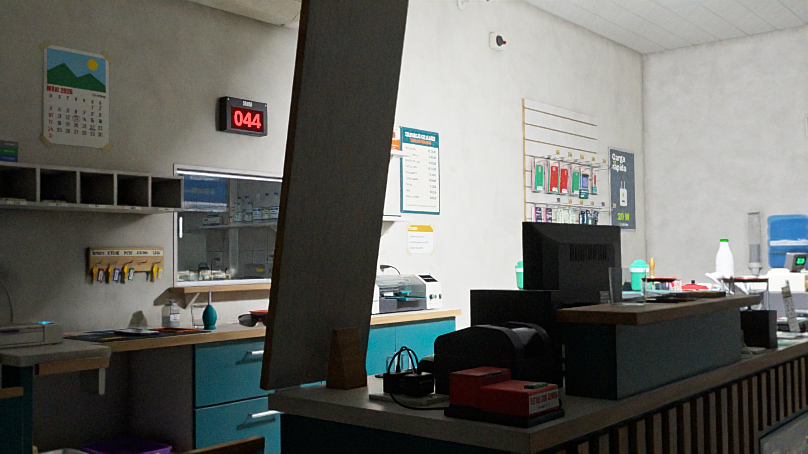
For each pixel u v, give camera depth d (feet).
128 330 8.773
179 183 9.579
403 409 4.248
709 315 5.546
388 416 4.191
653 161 21.205
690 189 20.560
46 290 8.954
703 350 5.439
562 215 17.440
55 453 8.590
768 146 19.361
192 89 10.514
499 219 15.956
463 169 15.077
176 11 10.363
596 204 19.037
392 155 12.807
